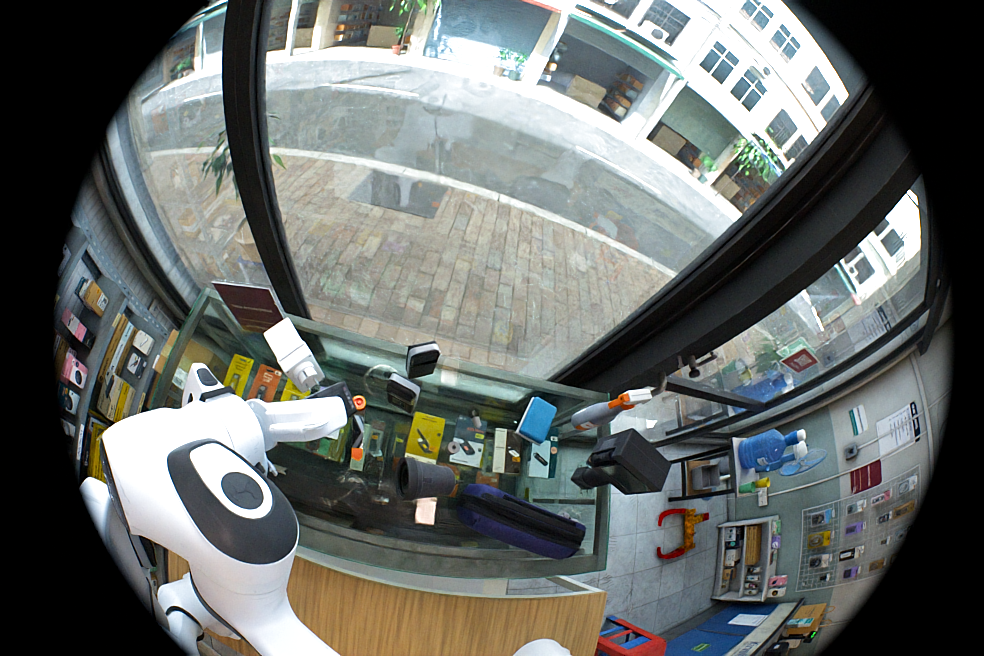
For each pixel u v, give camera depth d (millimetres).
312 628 305
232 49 145
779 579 912
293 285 777
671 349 697
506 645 425
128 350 541
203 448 115
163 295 817
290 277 741
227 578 74
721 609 1185
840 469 949
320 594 368
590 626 495
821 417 1285
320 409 260
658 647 703
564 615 504
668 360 714
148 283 716
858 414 935
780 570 1017
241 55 167
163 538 52
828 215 275
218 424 158
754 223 423
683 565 1477
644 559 1442
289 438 238
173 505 70
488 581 1045
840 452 1005
